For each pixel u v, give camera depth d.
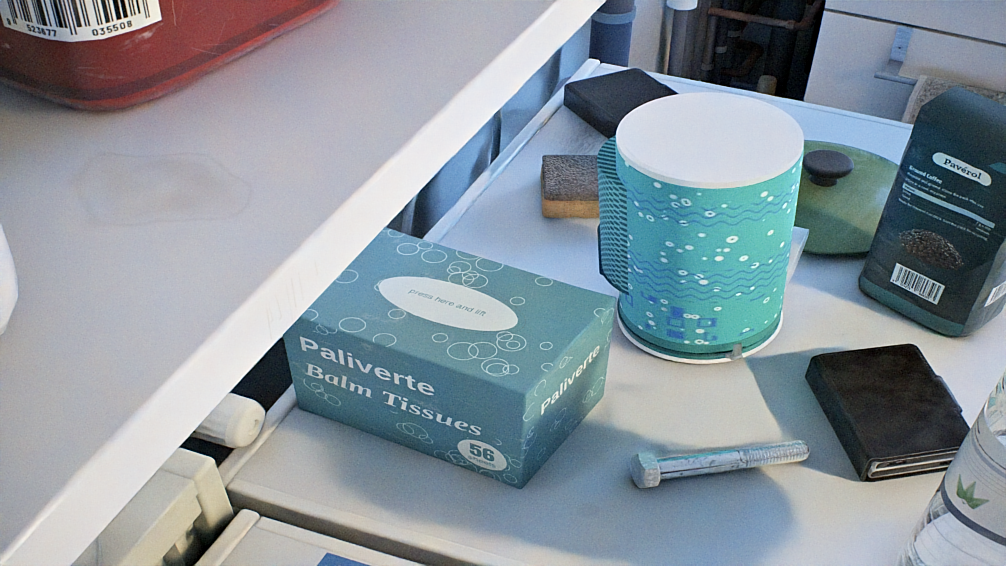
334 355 0.716
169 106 0.263
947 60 1.522
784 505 0.728
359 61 0.278
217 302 0.214
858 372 0.780
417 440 0.746
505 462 0.719
